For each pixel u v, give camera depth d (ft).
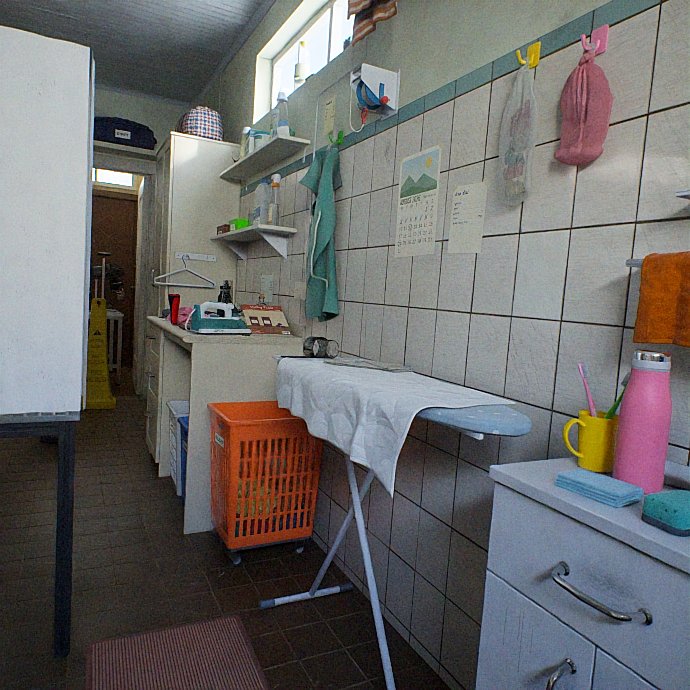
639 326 3.186
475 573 4.812
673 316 3.039
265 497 7.015
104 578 6.564
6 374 4.608
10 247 4.524
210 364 7.760
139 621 5.785
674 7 3.320
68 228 4.713
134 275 22.003
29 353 4.694
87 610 5.912
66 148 4.637
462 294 5.052
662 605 2.202
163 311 10.962
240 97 11.969
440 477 5.290
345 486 7.079
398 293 6.038
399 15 6.146
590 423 3.077
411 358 5.783
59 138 4.608
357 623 6.019
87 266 4.957
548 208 4.162
